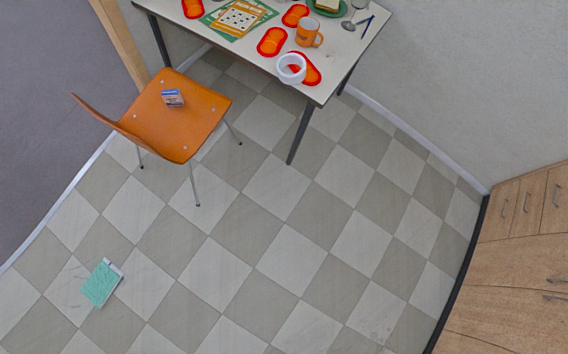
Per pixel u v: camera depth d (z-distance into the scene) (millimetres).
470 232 1627
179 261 1349
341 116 1744
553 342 752
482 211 1650
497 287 1090
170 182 1467
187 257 1361
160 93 1120
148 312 1240
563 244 899
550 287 854
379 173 1656
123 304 1229
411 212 1608
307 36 881
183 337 1229
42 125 1448
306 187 1565
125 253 1314
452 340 1144
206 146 1559
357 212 1560
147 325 1218
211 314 1289
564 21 750
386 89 1591
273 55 897
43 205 1305
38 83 1533
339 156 1653
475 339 1020
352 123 1740
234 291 1343
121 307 1222
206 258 1374
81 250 1274
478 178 1655
